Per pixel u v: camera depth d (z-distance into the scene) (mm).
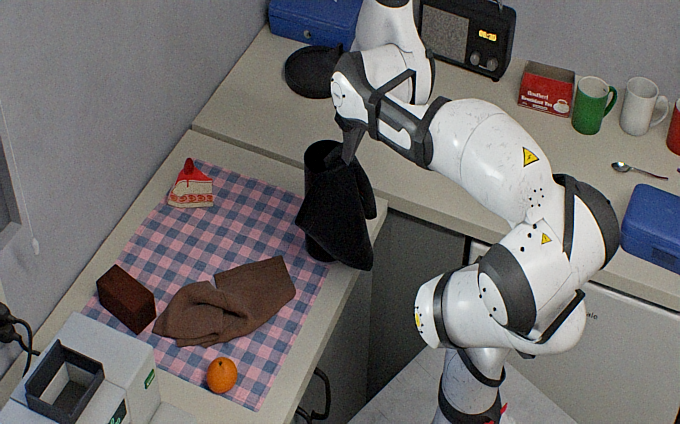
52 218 1741
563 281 1196
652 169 2120
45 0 1573
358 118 1411
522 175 1190
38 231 1707
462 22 2275
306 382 1724
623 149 2166
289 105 2254
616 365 2039
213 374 1645
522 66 2384
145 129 2005
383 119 1351
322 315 1805
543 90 2222
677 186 2082
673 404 2028
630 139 2192
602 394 2104
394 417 1822
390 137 1353
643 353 1988
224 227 1960
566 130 2210
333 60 1631
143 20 1894
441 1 2287
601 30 2272
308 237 1878
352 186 1764
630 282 1892
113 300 1757
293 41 2440
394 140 1347
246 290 1822
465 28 2279
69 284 1852
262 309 1792
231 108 2241
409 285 2204
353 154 1739
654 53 2244
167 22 1991
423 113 1307
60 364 1481
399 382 1879
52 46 1621
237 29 2341
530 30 2355
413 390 1867
